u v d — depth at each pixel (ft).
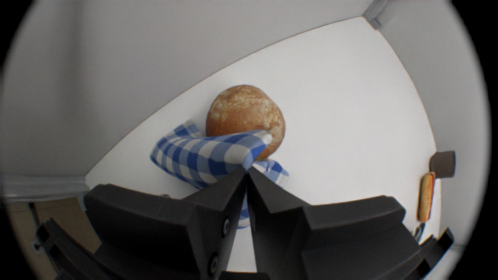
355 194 0.758
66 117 0.324
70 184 0.537
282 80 0.826
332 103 0.824
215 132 0.614
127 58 0.378
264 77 0.823
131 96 0.542
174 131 0.753
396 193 0.769
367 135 0.812
